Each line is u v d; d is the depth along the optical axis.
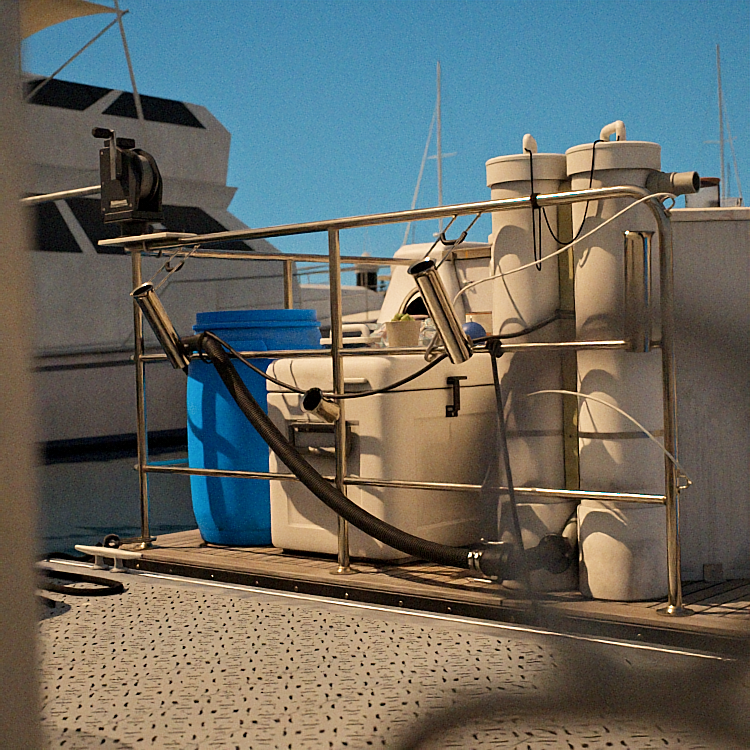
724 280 2.752
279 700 1.921
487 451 0.155
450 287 4.298
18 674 0.386
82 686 2.036
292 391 3.239
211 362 3.282
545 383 0.152
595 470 2.585
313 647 2.256
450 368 3.203
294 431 3.243
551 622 0.151
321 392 2.916
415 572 2.972
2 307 0.383
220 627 2.444
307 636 2.344
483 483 0.156
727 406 2.757
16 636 0.385
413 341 3.198
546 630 0.151
